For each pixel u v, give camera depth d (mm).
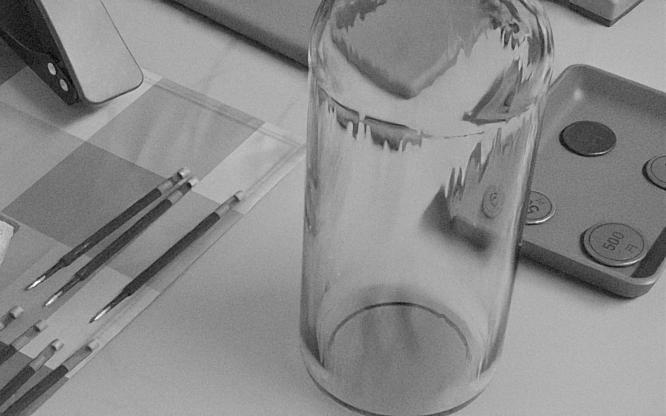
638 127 743
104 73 735
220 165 733
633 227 692
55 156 739
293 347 655
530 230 696
